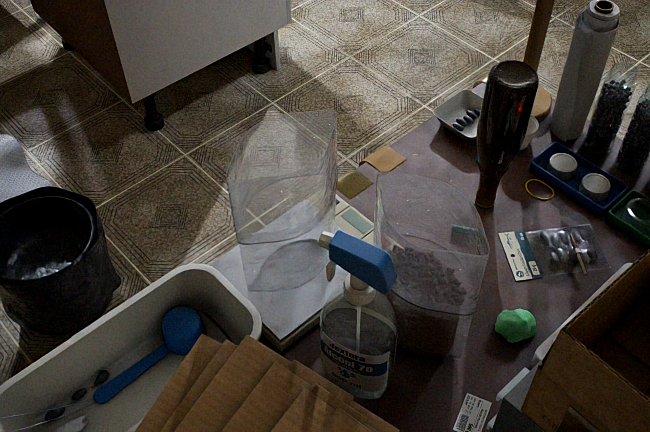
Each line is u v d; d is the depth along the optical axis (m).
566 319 0.947
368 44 2.531
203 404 0.725
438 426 0.857
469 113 1.179
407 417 0.865
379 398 0.881
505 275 0.992
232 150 2.214
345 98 2.356
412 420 0.862
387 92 2.371
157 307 0.913
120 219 2.048
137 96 2.121
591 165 1.098
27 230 1.792
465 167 1.120
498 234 1.036
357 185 1.099
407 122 2.281
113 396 0.881
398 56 2.487
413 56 2.486
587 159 1.127
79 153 2.214
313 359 0.915
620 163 1.105
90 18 2.017
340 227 1.021
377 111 2.315
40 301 1.623
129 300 0.884
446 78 2.411
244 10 2.201
